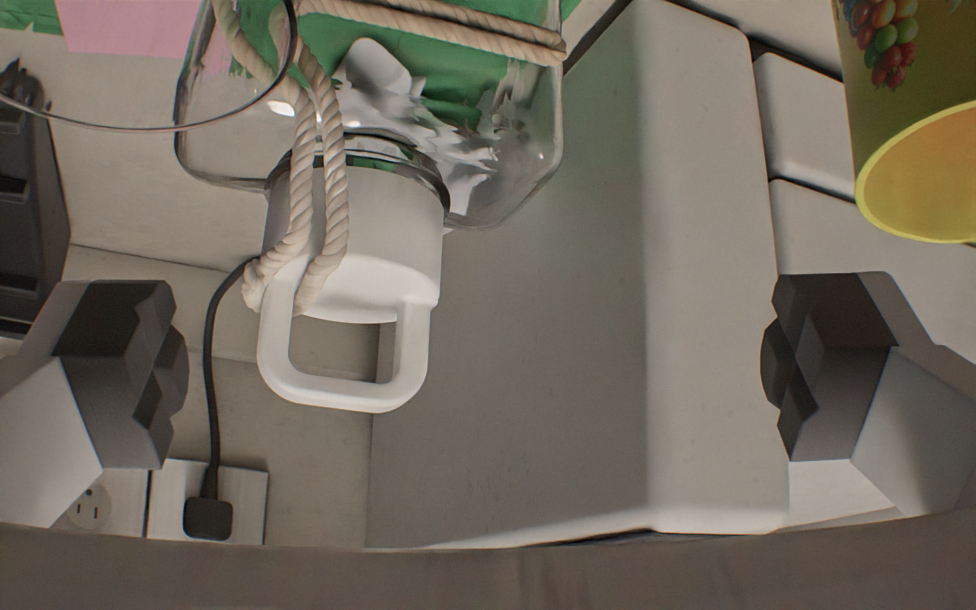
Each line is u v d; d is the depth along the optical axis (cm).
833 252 30.4
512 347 36.3
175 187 48.5
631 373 27.0
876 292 9.6
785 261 29.3
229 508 54.2
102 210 51.4
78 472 9.2
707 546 5.7
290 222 17.3
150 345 9.7
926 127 23.4
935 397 8.3
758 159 30.2
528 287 35.8
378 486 52.3
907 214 22.4
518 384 35.1
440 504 41.3
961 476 8.2
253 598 5.2
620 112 30.6
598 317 29.7
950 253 33.8
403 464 48.1
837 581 5.3
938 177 22.9
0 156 38.4
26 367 8.3
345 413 63.2
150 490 54.5
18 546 5.4
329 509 60.5
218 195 49.4
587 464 28.6
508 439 35.1
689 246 27.5
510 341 36.6
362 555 5.7
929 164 23.1
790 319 9.9
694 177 28.6
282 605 5.2
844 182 31.7
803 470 35.7
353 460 62.3
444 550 5.8
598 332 29.5
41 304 48.8
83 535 5.6
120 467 9.6
